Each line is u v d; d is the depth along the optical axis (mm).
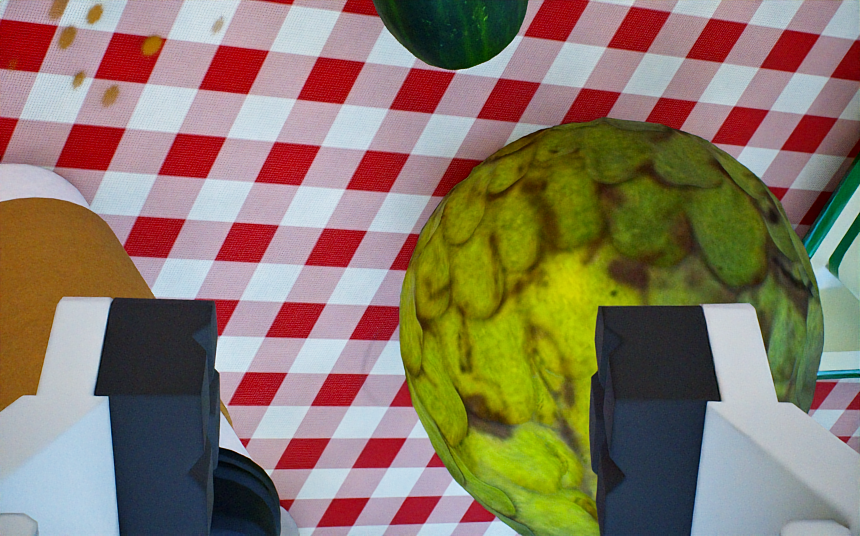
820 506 174
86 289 415
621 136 475
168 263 493
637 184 460
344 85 474
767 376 188
